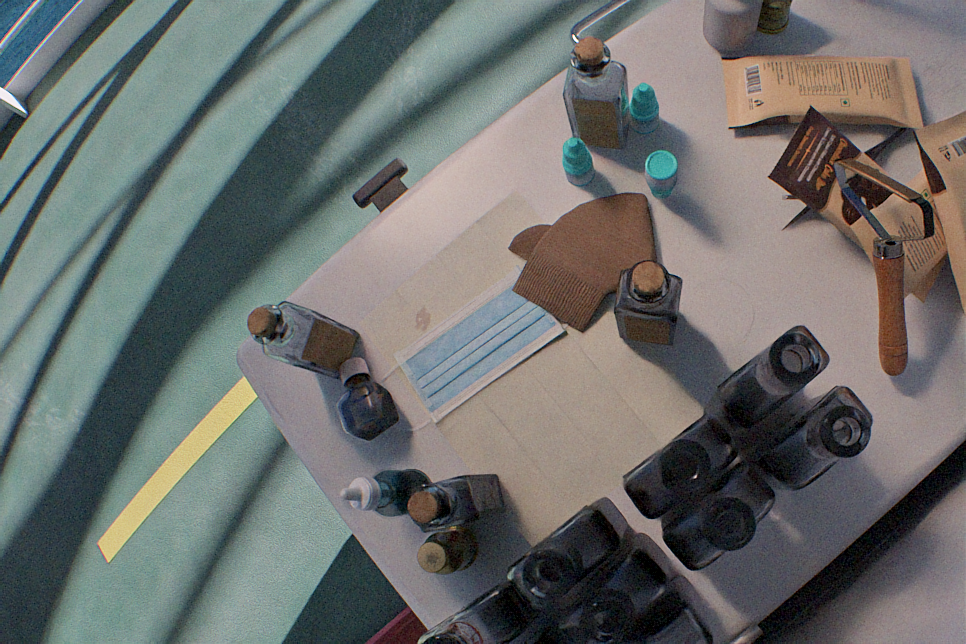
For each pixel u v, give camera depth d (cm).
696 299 60.0
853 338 59.9
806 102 58.1
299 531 119.3
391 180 62.8
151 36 122.9
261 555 119.1
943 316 60.0
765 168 60.4
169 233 121.1
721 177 60.3
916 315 60.0
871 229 53.8
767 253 60.1
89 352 120.2
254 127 121.9
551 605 59.0
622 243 59.2
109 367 120.1
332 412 59.5
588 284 58.6
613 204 59.8
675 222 60.2
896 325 54.8
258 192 121.4
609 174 60.3
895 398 59.8
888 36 61.0
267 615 118.7
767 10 57.4
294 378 59.6
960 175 52.1
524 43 122.6
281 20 122.8
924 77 60.8
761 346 59.8
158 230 121.1
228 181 121.5
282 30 122.7
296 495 119.5
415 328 59.7
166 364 120.2
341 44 122.6
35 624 118.1
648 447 59.5
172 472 119.4
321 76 122.3
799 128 54.2
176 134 121.9
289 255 121.0
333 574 119.0
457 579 59.1
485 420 59.5
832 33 60.9
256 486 119.5
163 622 118.4
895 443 59.6
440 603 59.0
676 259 60.1
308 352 51.6
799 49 60.9
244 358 59.7
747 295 60.0
